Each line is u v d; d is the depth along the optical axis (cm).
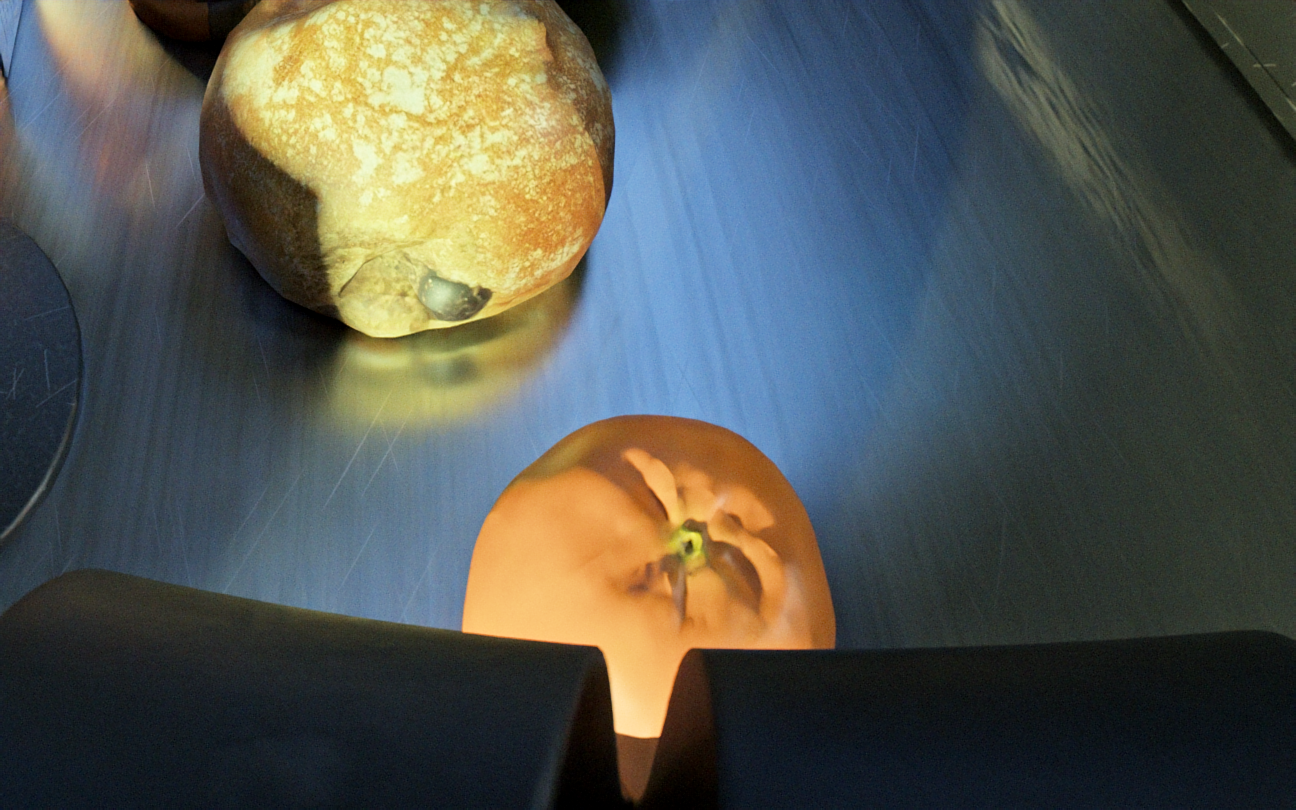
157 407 22.2
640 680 12.8
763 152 26.8
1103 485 18.1
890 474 19.3
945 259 23.4
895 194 25.2
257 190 22.4
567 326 23.2
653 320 23.1
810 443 20.1
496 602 14.8
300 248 22.2
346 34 22.2
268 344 23.4
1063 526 17.6
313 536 19.7
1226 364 19.7
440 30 22.0
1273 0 25.4
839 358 21.6
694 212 25.4
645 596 13.4
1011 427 19.6
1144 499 17.7
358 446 21.2
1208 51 28.2
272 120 22.2
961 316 22.0
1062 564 17.0
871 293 22.9
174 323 23.9
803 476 19.6
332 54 22.1
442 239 21.6
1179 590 16.0
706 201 25.7
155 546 19.7
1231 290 21.2
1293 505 16.7
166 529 20.0
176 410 22.1
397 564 19.1
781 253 24.1
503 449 20.9
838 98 28.1
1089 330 21.1
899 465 19.4
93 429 21.8
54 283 24.4
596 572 13.9
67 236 26.1
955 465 19.2
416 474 20.6
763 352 22.0
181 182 27.4
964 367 21.0
